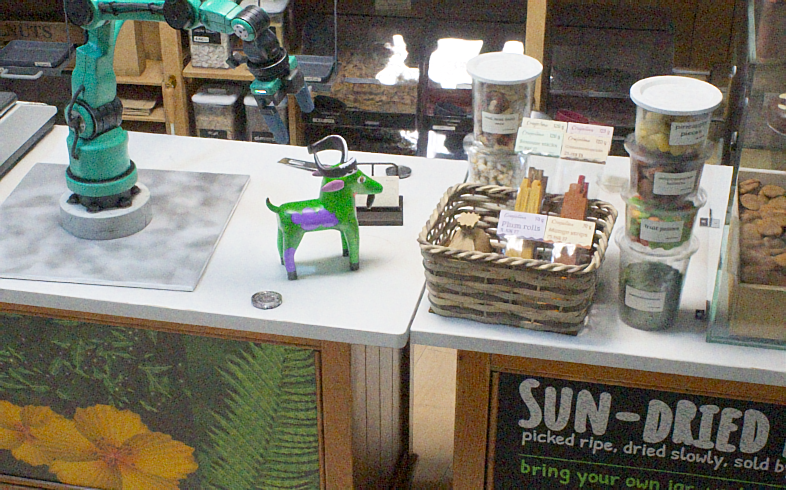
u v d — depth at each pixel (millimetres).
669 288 1886
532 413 2052
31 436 2283
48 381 2203
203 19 1828
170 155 2430
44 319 2130
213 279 2054
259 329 1972
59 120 3958
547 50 3700
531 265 1843
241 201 2274
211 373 2115
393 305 1986
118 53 3486
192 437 2200
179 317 1993
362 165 2389
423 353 3270
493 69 2083
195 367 2115
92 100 2047
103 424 2229
